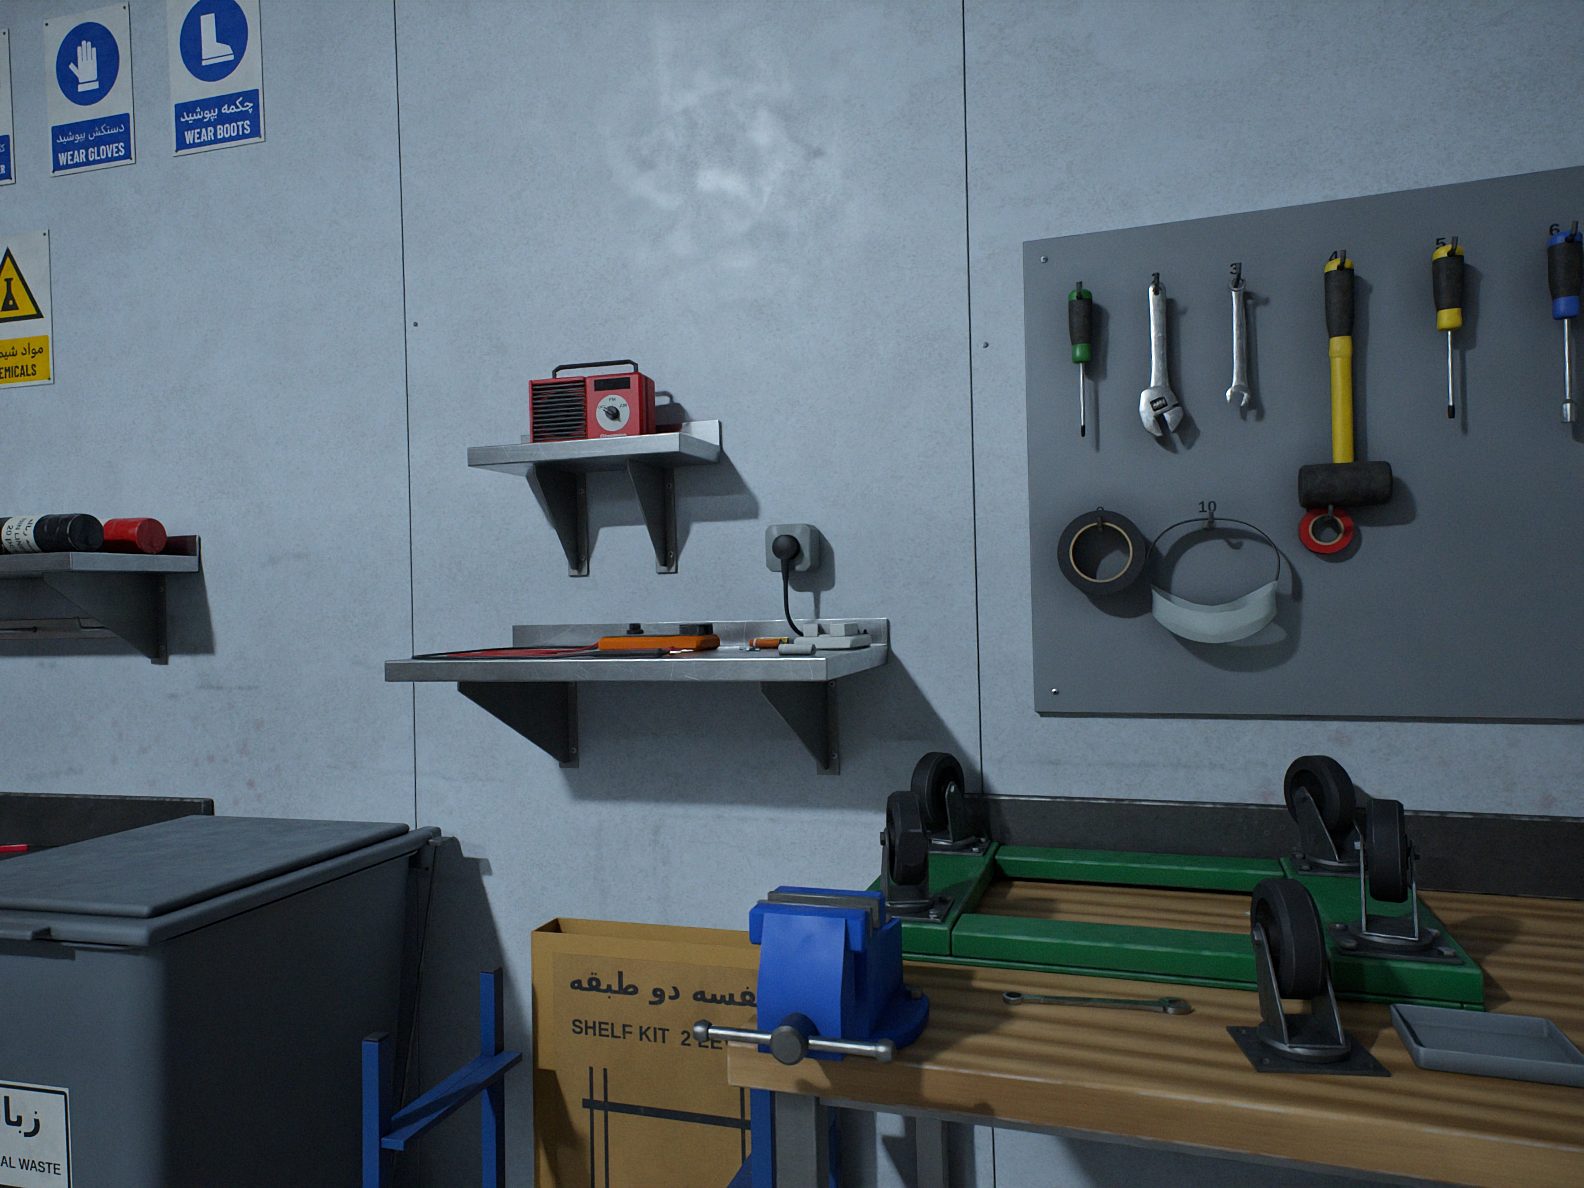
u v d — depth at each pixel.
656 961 1.648
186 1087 1.377
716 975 1.618
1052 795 1.572
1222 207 1.504
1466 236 1.401
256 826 1.798
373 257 1.938
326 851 1.611
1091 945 1.113
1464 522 1.400
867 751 1.657
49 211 2.170
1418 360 1.417
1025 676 1.584
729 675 1.370
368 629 1.941
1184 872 1.405
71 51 2.147
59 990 1.365
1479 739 1.408
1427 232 1.415
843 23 1.671
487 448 1.678
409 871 1.852
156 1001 1.340
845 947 0.878
